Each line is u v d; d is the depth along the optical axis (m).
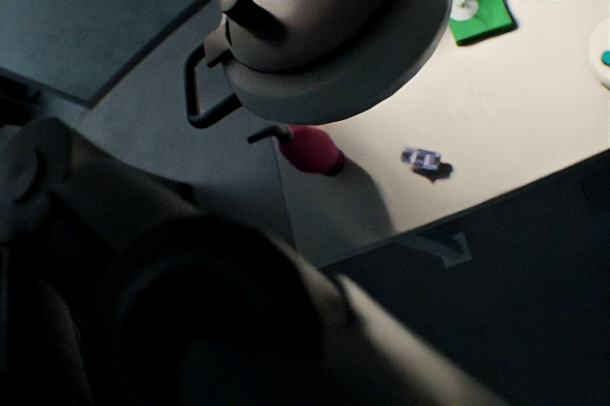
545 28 0.362
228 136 1.812
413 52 0.158
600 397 0.792
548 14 0.361
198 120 0.227
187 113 0.235
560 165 0.333
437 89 0.425
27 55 2.139
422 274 1.179
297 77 0.178
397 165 0.434
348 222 0.454
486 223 1.100
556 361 0.893
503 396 0.950
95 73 2.505
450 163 0.400
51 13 1.922
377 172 0.447
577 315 0.891
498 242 1.068
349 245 0.447
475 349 1.033
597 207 0.893
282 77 0.183
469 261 1.105
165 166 2.051
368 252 1.299
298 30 0.176
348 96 0.169
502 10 0.384
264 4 0.195
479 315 1.051
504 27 0.385
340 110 0.175
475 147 0.387
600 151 0.312
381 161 0.447
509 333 0.989
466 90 0.404
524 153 0.356
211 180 1.812
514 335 0.980
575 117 0.331
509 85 0.377
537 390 0.901
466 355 1.043
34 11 1.860
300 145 0.402
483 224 1.105
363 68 0.160
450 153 0.402
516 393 0.932
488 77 0.392
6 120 0.056
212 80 1.985
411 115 0.437
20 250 0.057
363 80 0.164
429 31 0.156
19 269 0.051
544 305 0.952
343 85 0.166
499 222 1.078
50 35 2.067
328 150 0.424
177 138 2.044
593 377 0.820
